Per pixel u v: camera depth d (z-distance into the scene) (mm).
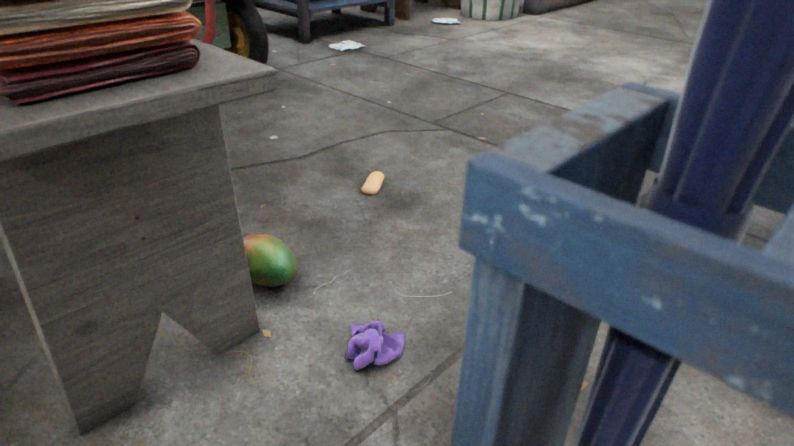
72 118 464
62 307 620
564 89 1971
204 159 681
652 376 313
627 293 198
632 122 272
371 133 1577
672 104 301
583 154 240
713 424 748
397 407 760
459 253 1078
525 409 329
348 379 798
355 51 2341
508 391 291
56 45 475
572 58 2332
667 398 784
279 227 1140
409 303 946
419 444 709
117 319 678
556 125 261
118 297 667
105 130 487
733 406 775
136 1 501
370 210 1209
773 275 163
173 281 717
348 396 771
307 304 936
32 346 836
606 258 198
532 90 1951
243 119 1641
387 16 2733
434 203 1243
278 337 867
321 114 1694
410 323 903
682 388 801
